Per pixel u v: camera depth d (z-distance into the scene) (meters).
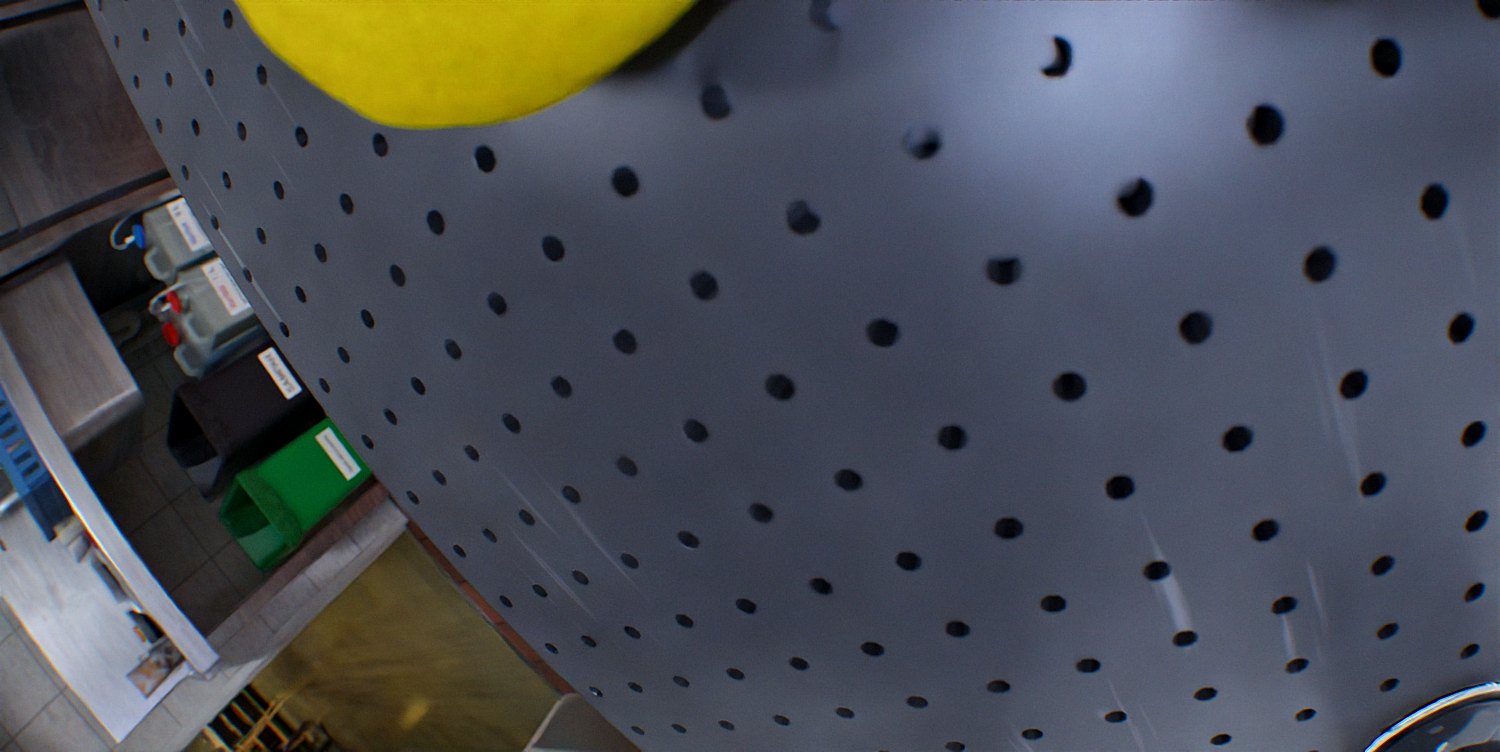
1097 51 0.080
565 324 0.145
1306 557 0.101
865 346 0.120
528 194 0.131
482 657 2.347
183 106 0.167
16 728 0.849
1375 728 0.110
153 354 1.513
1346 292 0.078
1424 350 0.075
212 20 0.143
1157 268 0.092
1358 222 0.073
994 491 0.124
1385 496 0.088
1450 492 0.080
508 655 2.228
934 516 0.132
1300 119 0.071
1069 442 0.113
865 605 0.153
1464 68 0.053
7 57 0.836
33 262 0.955
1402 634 0.097
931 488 0.129
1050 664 0.141
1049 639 0.137
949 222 0.103
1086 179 0.090
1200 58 0.074
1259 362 0.091
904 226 0.106
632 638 0.201
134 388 1.052
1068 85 0.085
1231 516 0.105
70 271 0.983
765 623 0.171
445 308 0.158
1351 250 0.075
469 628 2.248
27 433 0.810
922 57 0.091
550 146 0.124
